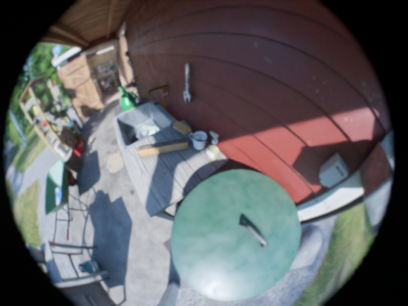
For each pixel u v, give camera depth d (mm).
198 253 253
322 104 170
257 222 303
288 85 231
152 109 1089
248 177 420
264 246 230
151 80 1047
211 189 387
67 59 909
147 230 1071
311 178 287
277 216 312
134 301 392
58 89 1068
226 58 337
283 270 182
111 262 700
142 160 625
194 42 387
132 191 1351
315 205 281
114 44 1732
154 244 978
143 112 1068
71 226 788
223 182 404
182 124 764
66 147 1259
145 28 552
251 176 423
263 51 225
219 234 286
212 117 615
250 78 326
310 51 113
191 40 390
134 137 956
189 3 216
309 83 175
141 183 539
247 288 164
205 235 287
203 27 294
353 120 96
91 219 985
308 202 312
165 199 500
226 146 647
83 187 1245
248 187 390
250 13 147
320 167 246
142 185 533
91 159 1595
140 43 771
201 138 722
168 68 670
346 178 150
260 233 279
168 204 487
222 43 305
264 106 341
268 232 278
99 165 1539
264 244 227
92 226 928
